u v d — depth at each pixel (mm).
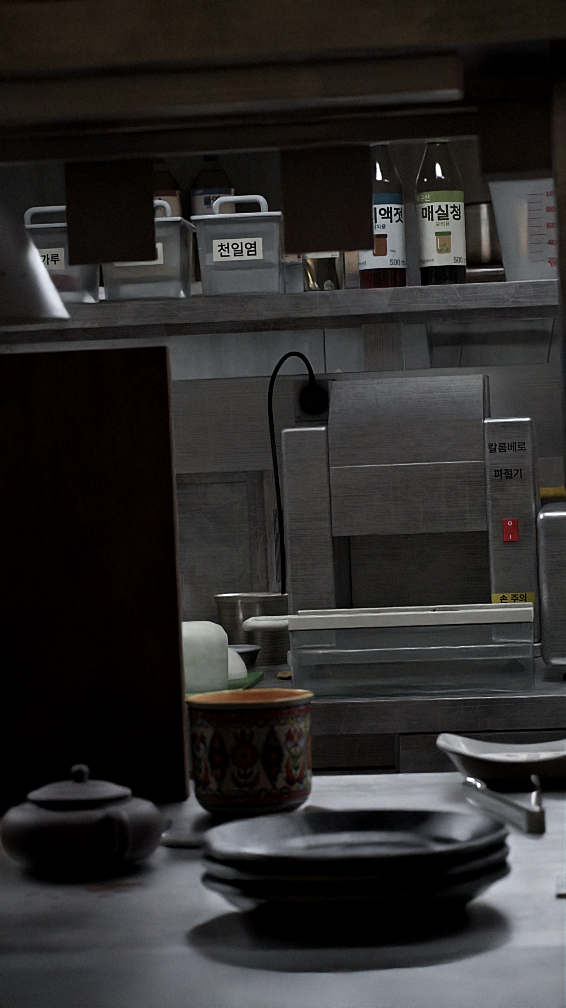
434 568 3670
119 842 1562
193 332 4049
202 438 3842
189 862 1634
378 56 1355
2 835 1613
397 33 1338
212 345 6268
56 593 1926
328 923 1383
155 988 1247
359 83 1356
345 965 1282
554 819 1751
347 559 3652
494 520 3409
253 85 1362
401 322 4010
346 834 1511
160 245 3667
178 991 1238
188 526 3931
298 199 1640
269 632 3711
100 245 1656
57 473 1924
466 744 1979
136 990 1244
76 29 1358
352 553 3684
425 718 3123
